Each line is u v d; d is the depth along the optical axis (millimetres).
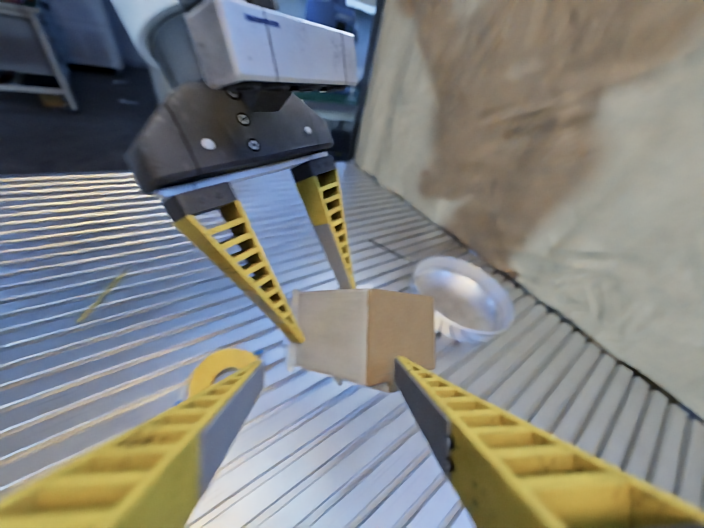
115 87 3354
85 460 65
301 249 658
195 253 572
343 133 2331
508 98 653
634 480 58
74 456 303
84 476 60
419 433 397
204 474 79
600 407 500
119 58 3609
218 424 88
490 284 658
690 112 446
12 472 282
